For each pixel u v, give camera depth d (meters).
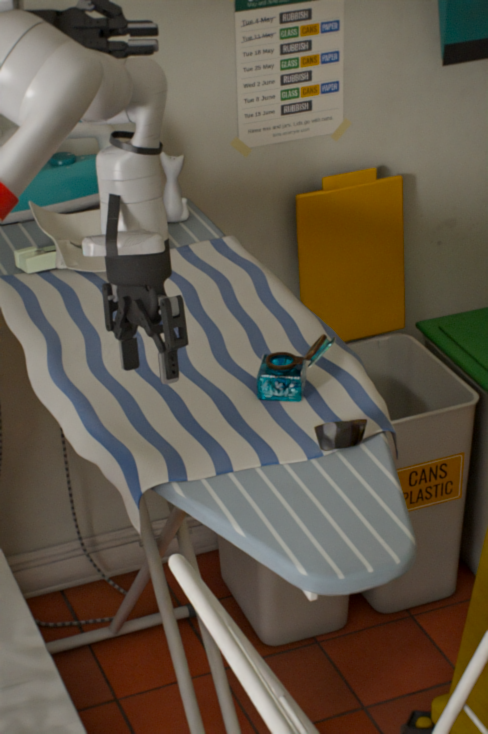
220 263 2.370
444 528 2.965
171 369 1.772
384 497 1.798
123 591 3.099
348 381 2.036
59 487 3.033
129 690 2.850
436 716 2.566
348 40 2.839
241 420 1.958
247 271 2.341
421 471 2.871
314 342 2.136
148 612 3.049
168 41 2.708
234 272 2.341
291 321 2.191
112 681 2.873
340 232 2.957
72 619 3.038
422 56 2.913
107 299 1.835
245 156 2.862
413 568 2.984
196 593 1.399
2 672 1.568
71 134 2.556
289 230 2.971
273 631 2.924
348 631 2.980
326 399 1.998
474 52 2.878
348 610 3.037
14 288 2.309
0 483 2.979
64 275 2.347
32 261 2.342
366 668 2.885
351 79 2.877
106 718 2.786
